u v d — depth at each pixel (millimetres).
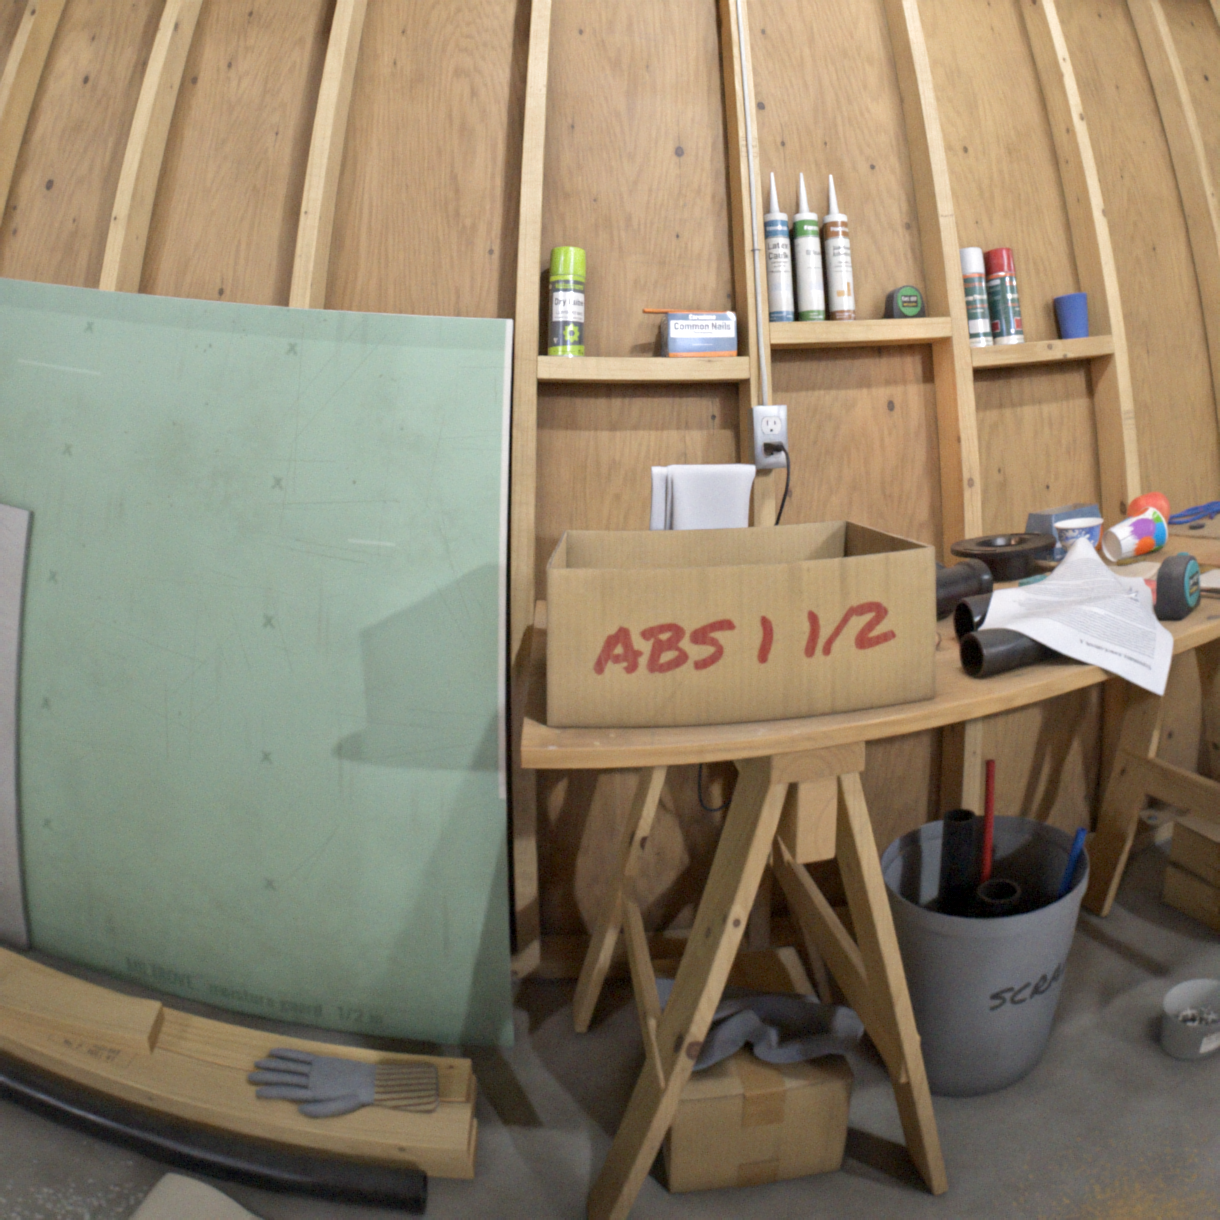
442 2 1536
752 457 1148
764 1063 457
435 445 1067
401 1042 588
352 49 1428
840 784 505
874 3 1646
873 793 1027
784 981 614
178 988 570
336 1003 612
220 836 726
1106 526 1232
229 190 1340
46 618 835
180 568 920
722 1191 332
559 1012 699
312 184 1273
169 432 1016
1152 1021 446
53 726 752
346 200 1359
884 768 1047
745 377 1224
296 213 1339
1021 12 1692
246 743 809
